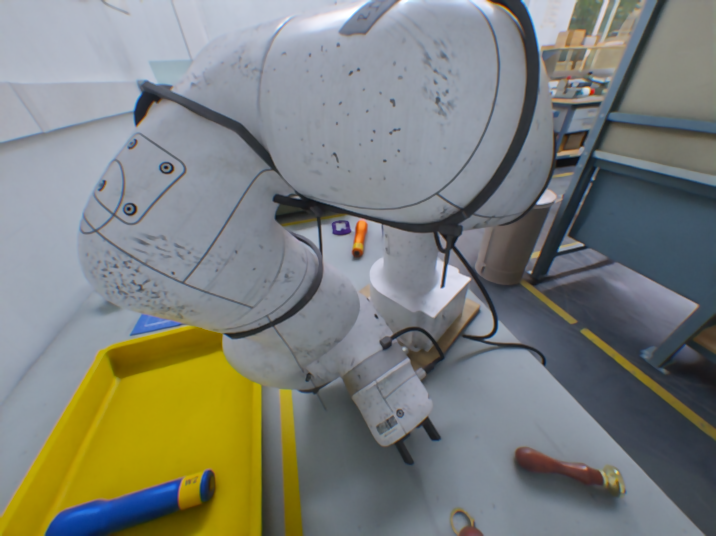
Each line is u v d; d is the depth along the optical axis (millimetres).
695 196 1034
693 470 886
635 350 1260
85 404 322
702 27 888
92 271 104
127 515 236
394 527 243
